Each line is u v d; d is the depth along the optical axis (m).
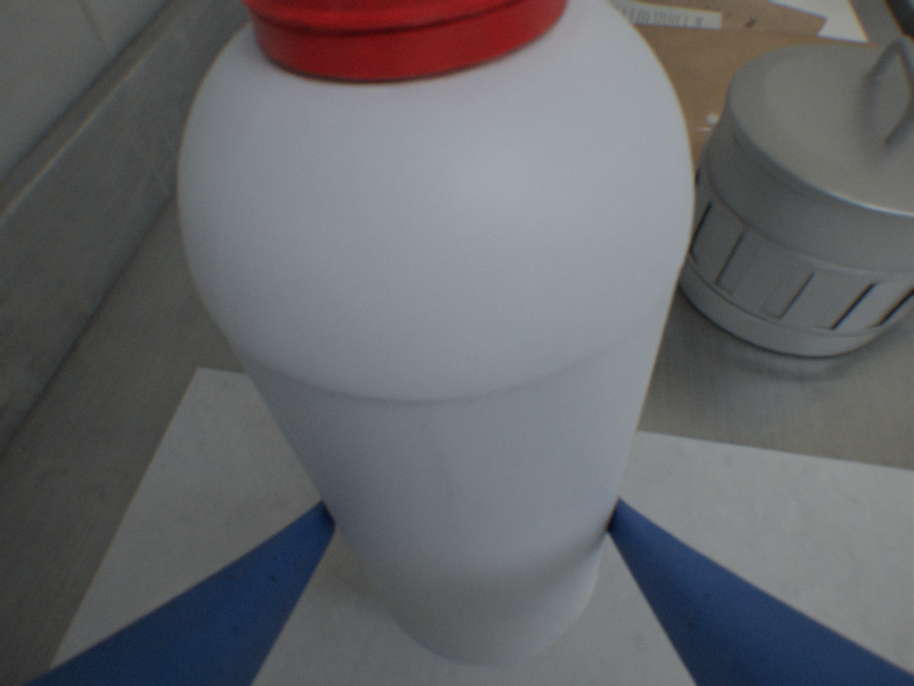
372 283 0.067
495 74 0.068
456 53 0.065
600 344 0.078
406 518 0.108
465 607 0.146
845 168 0.277
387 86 0.067
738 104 0.312
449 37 0.064
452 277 0.066
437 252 0.066
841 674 0.075
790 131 0.293
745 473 0.314
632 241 0.073
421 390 0.075
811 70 0.324
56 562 0.288
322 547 0.149
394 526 0.113
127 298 0.385
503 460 0.091
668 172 0.077
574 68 0.070
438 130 0.065
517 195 0.065
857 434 0.331
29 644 0.267
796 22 0.594
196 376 0.347
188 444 0.322
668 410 0.340
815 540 0.294
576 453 0.099
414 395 0.076
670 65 0.539
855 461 0.322
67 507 0.304
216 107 0.076
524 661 0.262
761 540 0.294
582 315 0.073
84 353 0.360
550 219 0.067
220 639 0.091
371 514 0.112
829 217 0.283
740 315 0.355
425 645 0.194
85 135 0.349
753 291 0.336
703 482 0.311
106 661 0.080
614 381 0.090
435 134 0.064
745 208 0.315
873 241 0.282
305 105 0.068
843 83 0.315
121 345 0.364
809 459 0.319
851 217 0.277
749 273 0.330
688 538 0.294
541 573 0.137
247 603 0.102
